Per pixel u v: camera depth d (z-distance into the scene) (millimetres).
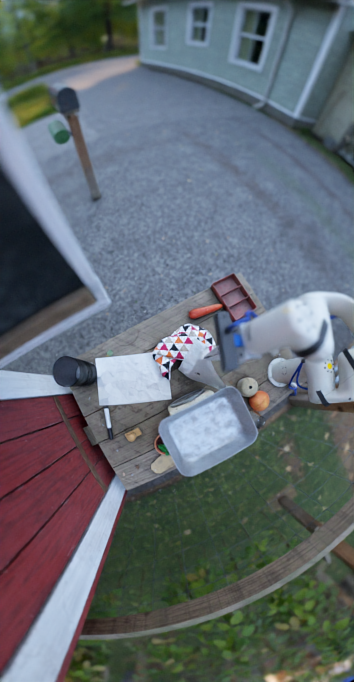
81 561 294
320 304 336
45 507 349
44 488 394
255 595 257
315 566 1045
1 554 163
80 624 129
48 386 724
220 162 2250
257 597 253
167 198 2032
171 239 1891
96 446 840
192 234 1911
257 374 818
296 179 2258
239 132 2558
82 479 592
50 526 316
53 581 194
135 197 2033
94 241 1882
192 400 650
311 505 1290
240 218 1985
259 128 2678
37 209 167
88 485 584
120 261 1827
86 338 1657
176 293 1758
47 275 269
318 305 335
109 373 812
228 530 1268
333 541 292
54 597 158
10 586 121
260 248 1895
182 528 1282
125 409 781
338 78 1303
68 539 329
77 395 789
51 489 414
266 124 2775
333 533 318
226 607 249
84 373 657
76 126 1139
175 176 2137
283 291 1787
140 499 1351
